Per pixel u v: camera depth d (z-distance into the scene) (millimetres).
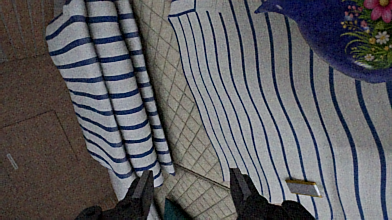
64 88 1607
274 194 437
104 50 532
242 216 102
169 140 747
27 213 1483
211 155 584
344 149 301
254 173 473
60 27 591
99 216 113
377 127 269
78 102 752
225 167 545
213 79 458
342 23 165
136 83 603
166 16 504
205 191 696
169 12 465
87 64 526
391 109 252
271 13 314
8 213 1416
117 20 544
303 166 372
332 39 177
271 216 115
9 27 1065
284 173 409
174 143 728
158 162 712
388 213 297
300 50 303
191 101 561
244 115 430
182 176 784
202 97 509
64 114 1612
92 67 528
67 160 1624
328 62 203
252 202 119
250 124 427
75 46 517
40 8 1032
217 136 523
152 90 655
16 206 1442
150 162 655
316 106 313
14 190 1433
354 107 278
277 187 431
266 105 382
